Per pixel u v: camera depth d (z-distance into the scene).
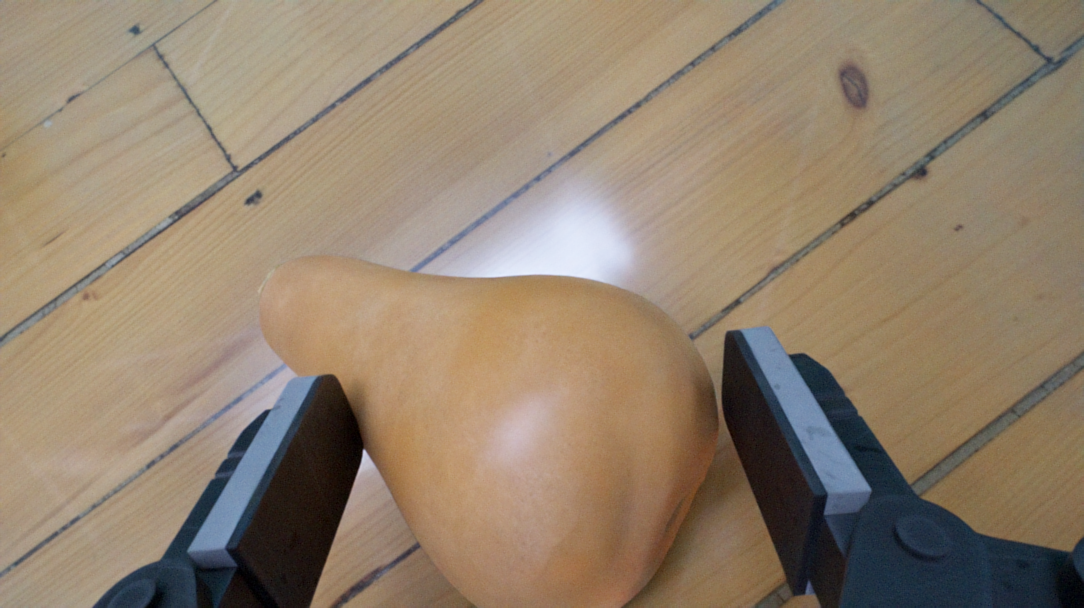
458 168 0.166
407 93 0.174
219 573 0.071
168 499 0.155
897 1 0.162
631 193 0.159
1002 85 0.154
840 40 0.161
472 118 0.169
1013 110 0.152
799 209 0.153
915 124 0.154
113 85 0.186
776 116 0.159
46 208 0.179
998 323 0.141
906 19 0.161
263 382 0.159
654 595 0.137
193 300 0.167
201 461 0.156
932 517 0.060
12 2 0.199
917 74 0.157
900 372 0.141
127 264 0.172
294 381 0.098
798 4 0.165
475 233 0.161
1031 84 0.153
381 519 0.148
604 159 0.162
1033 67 0.154
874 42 0.160
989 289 0.143
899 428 0.138
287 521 0.082
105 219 0.176
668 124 0.162
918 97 0.155
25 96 0.189
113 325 0.168
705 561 0.137
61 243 0.176
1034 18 0.157
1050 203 0.146
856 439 0.076
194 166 0.176
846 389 0.142
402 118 0.172
